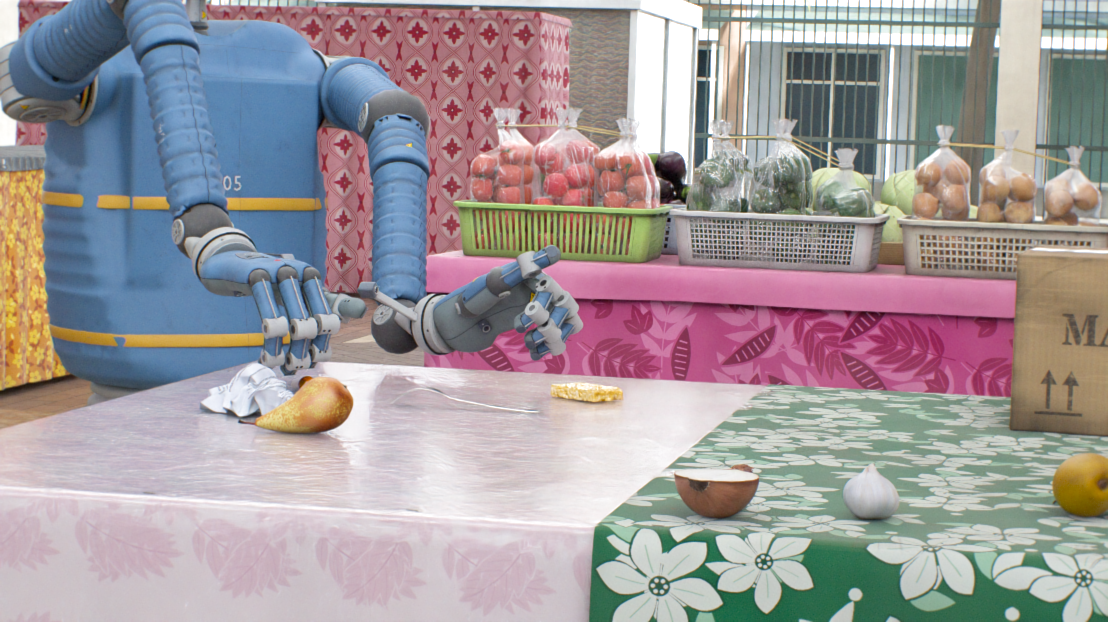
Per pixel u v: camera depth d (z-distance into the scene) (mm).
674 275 4974
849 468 2599
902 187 5463
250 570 2242
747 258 5275
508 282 3354
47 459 2485
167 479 2375
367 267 15931
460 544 2199
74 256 3916
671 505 2301
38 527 2283
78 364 3971
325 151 15917
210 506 2248
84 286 3912
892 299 4883
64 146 3964
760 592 2134
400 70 15797
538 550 2184
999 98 24142
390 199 3634
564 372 5046
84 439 2646
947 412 3162
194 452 2570
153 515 2259
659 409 3109
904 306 4878
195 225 3304
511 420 2941
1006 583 2090
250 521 2239
